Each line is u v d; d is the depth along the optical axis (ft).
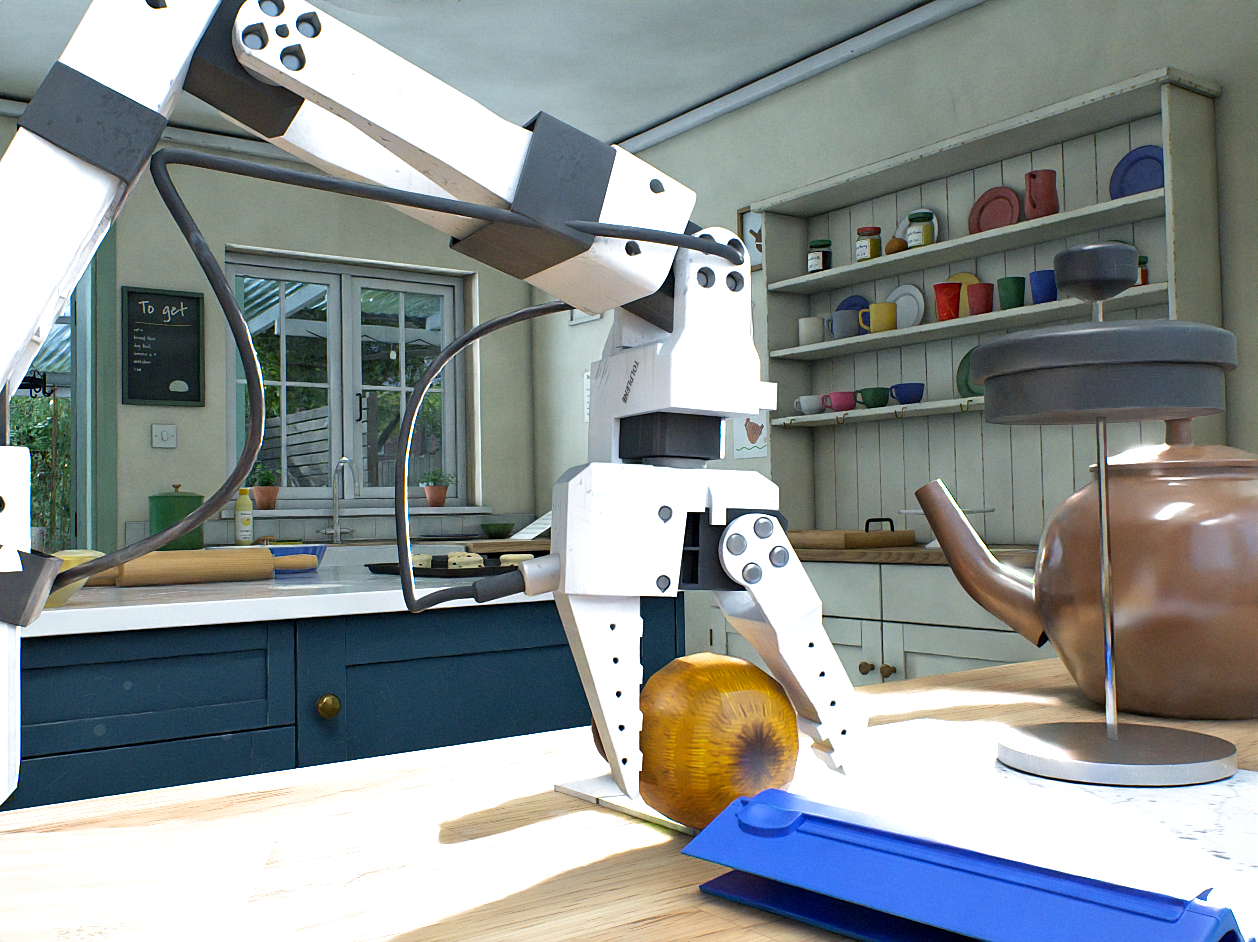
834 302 12.620
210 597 5.296
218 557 6.535
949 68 11.478
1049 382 1.446
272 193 15.513
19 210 0.891
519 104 14.249
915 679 2.356
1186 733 1.569
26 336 0.891
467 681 5.911
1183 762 1.399
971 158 10.844
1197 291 9.084
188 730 5.096
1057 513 2.016
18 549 0.883
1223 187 9.305
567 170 1.080
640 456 1.213
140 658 4.995
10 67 12.770
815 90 12.949
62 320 24.783
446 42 12.336
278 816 1.374
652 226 1.124
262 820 1.219
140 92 0.932
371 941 0.963
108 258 14.277
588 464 1.152
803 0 11.492
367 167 1.142
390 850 1.225
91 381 14.128
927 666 9.801
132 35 0.931
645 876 1.120
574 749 1.728
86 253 1.030
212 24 0.996
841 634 10.556
